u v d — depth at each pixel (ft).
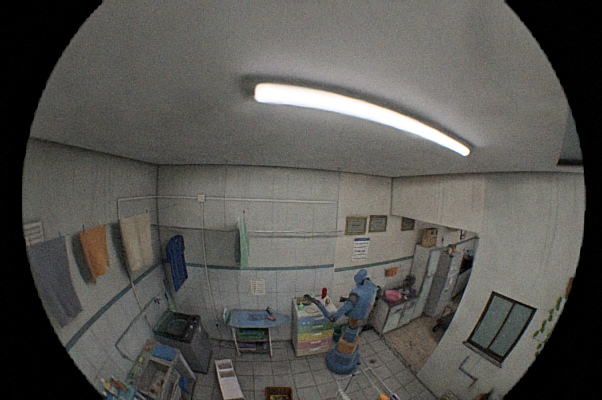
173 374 2.521
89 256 1.519
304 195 7.792
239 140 3.376
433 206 6.021
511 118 0.760
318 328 6.779
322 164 6.405
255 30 0.699
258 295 7.556
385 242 9.017
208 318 6.992
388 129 2.310
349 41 0.787
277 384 4.729
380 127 2.287
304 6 0.520
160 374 2.333
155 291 5.167
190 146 3.607
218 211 6.986
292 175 7.618
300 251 7.912
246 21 0.607
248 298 7.450
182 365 3.551
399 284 9.623
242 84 1.264
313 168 7.718
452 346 3.208
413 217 7.195
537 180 1.426
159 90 1.122
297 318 6.691
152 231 5.774
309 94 1.448
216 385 3.854
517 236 2.143
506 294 1.988
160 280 5.814
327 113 2.037
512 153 1.493
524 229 1.899
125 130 1.791
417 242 9.704
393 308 7.837
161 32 0.450
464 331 3.049
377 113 1.637
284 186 7.570
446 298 8.500
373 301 5.759
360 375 5.147
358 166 6.261
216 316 7.096
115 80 0.624
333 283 8.430
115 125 1.467
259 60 1.027
